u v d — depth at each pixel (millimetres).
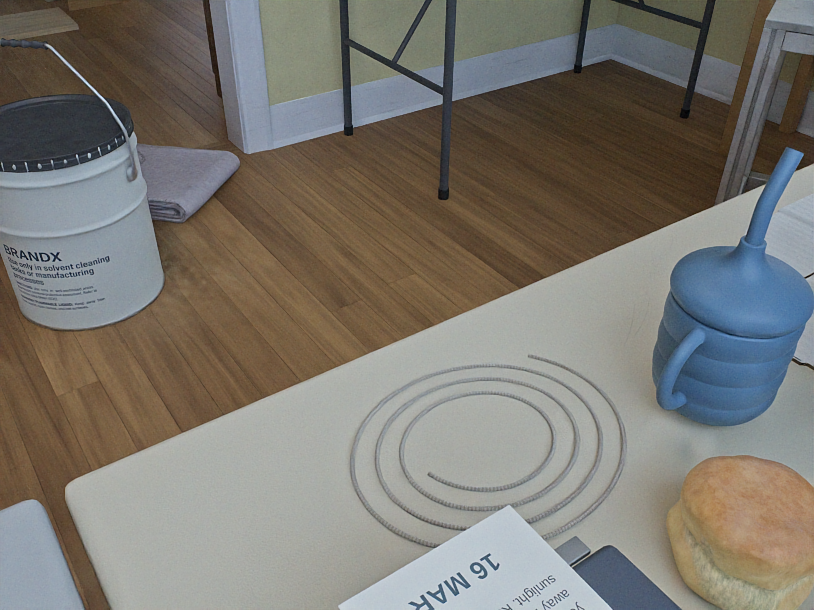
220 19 2193
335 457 418
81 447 1415
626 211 2123
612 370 476
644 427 438
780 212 628
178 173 2142
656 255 581
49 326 1682
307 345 1653
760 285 387
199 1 3694
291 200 2156
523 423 439
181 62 3027
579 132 2535
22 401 1509
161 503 392
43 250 1559
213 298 1785
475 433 433
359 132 2520
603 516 388
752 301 383
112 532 378
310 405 449
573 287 546
